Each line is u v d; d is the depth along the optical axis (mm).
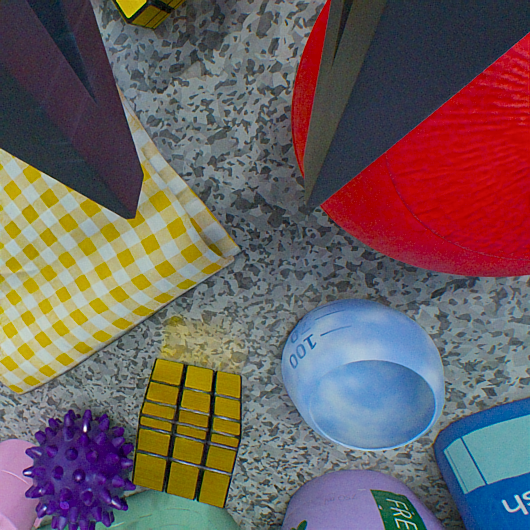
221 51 232
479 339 257
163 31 235
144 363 321
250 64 231
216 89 239
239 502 351
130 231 276
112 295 288
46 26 58
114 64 247
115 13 237
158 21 226
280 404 306
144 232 272
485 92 119
